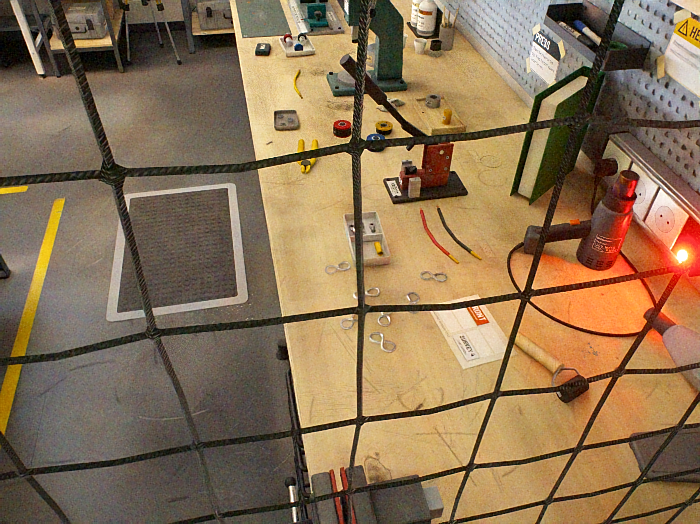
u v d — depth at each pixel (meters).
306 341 0.987
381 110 1.592
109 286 2.327
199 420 1.880
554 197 0.150
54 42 3.643
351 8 1.527
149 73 3.790
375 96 1.128
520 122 1.570
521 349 0.983
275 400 1.943
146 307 0.144
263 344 2.120
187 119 3.347
